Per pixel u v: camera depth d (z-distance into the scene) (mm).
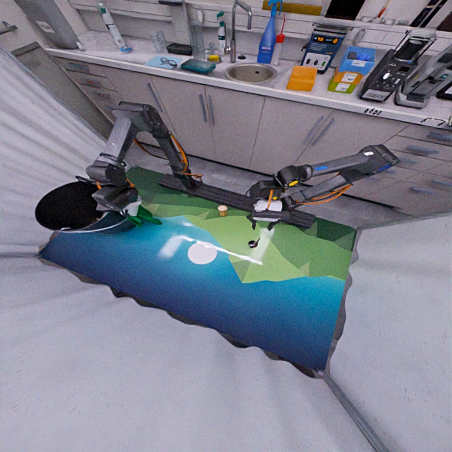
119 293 753
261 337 536
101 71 1033
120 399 260
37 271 547
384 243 553
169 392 290
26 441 180
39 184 554
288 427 298
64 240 680
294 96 793
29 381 244
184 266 635
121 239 682
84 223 627
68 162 600
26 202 562
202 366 367
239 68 924
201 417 261
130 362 331
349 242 678
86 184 571
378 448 302
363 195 1412
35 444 182
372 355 427
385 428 324
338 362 485
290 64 914
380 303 465
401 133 811
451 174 942
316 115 861
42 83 437
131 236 688
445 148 813
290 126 977
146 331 431
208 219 724
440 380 302
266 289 599
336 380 468
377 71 689
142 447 208
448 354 301
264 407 321
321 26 745
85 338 357
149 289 599
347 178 409
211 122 1154
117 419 234
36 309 375
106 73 1035
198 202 762
